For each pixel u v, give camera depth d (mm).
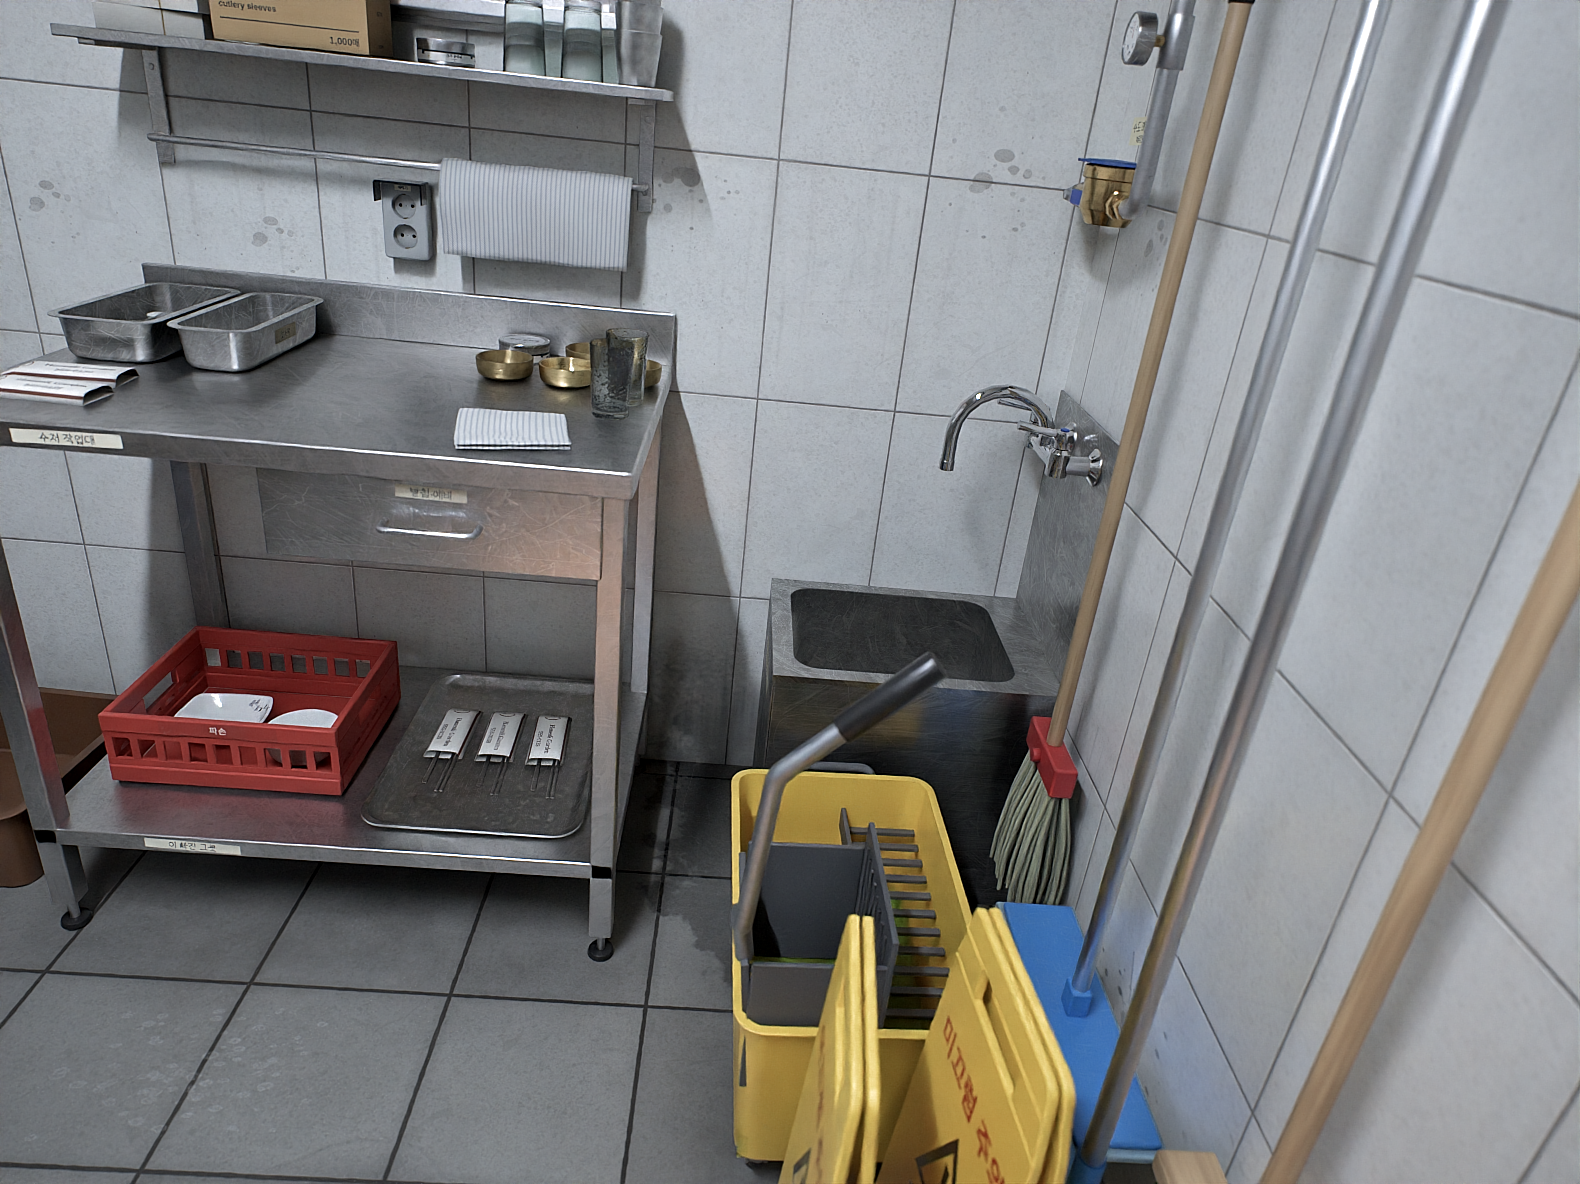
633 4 1454
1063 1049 1281
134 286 1642
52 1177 1254
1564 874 685
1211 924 1151
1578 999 667
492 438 1305
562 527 1316
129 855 1759
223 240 1700
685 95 1618
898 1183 1108
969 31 1587
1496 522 772
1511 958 724
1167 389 1389
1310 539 720
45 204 1672
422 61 1493
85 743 1959
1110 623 1524
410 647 2036
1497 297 790
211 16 1413
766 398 1831
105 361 1474
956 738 1701
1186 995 1196
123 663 2040
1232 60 1143
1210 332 1274
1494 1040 733
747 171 1668
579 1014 1551
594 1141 1366
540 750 1784
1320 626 988
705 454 1874
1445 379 841
